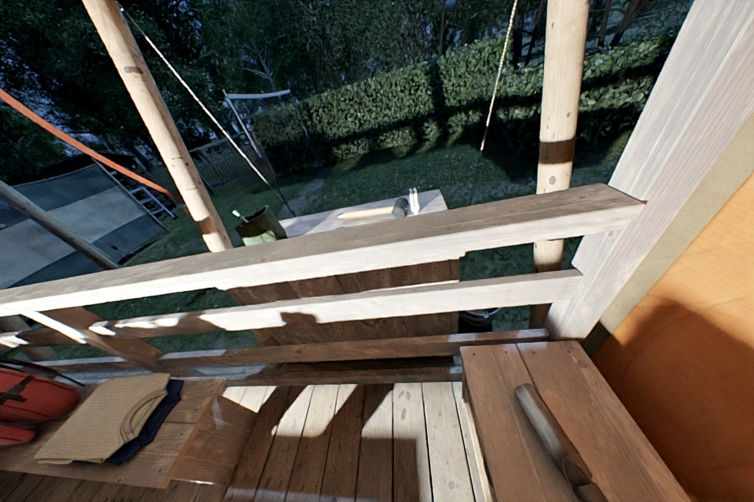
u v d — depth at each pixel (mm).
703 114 263
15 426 767
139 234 3537
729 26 226
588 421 471
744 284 343
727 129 272
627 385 583
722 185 350
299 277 744
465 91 3961
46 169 4505
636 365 547
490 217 398
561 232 384
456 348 725
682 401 458
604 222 353
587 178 2049
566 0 565
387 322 896
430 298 560
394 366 1138
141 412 726
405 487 792
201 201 946
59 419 864
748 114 261
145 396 752
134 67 775
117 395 764
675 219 420
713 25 237
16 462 767
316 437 978
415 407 975
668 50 2010
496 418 511
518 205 406
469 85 4053
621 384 602
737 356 364
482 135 3937
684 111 272
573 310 532
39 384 805
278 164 5284
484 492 693
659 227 366
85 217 2990
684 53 264
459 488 760
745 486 375
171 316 725
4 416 764
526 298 537
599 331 650
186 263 561
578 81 620
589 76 2160
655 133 306
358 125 4376
